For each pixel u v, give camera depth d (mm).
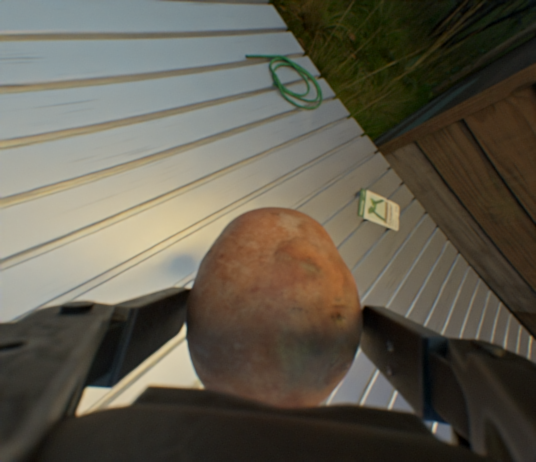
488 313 595
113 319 55
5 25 240
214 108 333
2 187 209
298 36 1760
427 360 54
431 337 55
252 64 403
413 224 523
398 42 2303
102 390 211
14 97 229
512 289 1107
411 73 2325
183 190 296
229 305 67
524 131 675
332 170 429
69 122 244
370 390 355
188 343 70
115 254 235
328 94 476
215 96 339
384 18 2221
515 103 645
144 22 312
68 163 235
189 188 300
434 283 510
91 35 279
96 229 242
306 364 60
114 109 268
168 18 330
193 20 350
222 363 61
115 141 260
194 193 290
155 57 307
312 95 450
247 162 354
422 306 469
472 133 733
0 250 200
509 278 1070
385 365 69
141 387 223
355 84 1939
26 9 252
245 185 329
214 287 73
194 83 327
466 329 528
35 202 216
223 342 62
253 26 410
